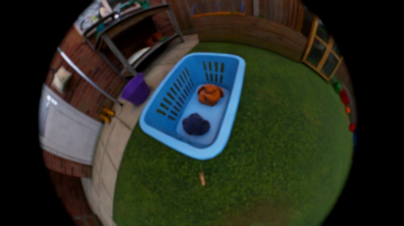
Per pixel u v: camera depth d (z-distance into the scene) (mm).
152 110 396
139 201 426
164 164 508
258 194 324
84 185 615
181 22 1157
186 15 969
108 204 419
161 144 564
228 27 703
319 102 340
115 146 673
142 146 593
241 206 320
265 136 436
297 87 473
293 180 273
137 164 546
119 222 315
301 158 303
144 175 503
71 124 380
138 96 677
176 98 516
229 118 270
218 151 243
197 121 500
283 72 565
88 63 381
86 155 642
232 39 857
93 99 662
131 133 670
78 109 455
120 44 674
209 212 344
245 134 472
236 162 428
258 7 368
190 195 407
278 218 192
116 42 596
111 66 713
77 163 422
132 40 804
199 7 747
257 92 550
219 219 311
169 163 505
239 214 300
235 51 805
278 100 488
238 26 633
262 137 438
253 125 478
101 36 218
